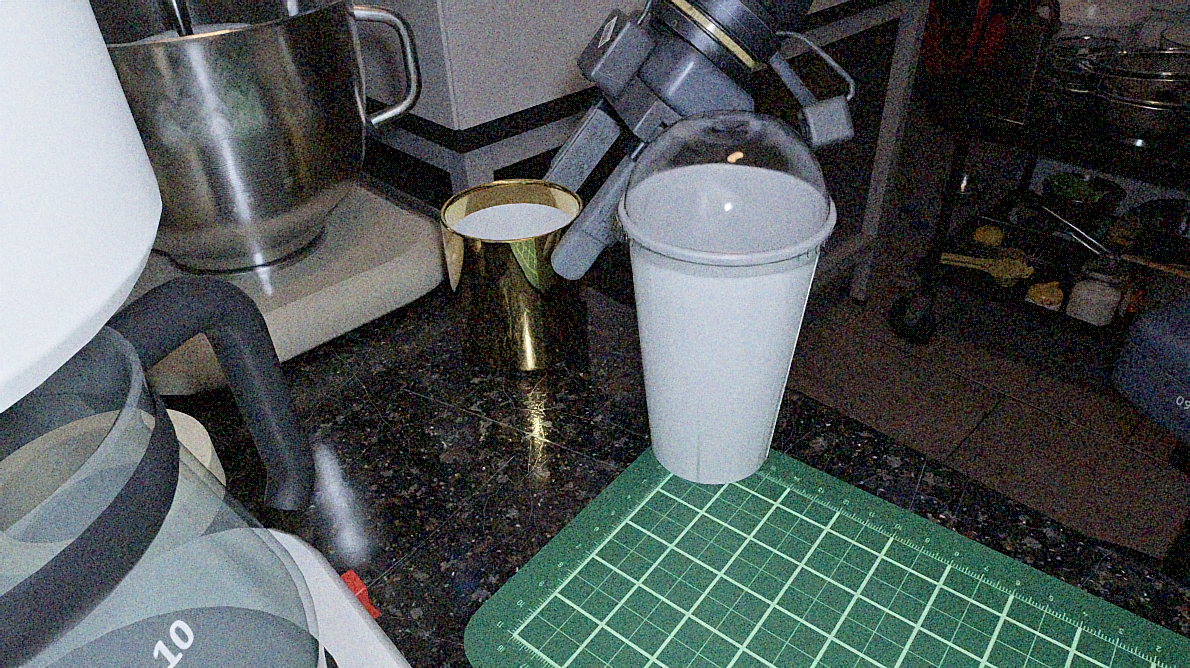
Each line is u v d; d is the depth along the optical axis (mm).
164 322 209
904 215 2613
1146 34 1869
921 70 3916
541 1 982
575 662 306
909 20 1748
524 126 1050
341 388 459
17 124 103
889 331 2071
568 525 364
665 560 345
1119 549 1155
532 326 443
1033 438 1718
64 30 116
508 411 437
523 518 372
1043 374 1900
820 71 3285
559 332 454
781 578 335
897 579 333
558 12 1007
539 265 423
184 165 408
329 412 442
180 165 408
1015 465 1653
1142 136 1448
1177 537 971
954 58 3593
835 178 2884
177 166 408
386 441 420
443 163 1059
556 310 445
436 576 346
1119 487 1592
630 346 484
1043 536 352
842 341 2041
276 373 254
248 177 427
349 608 286
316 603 289
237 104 402
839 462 395
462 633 322
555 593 333
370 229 549
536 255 419
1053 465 1649
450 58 926
